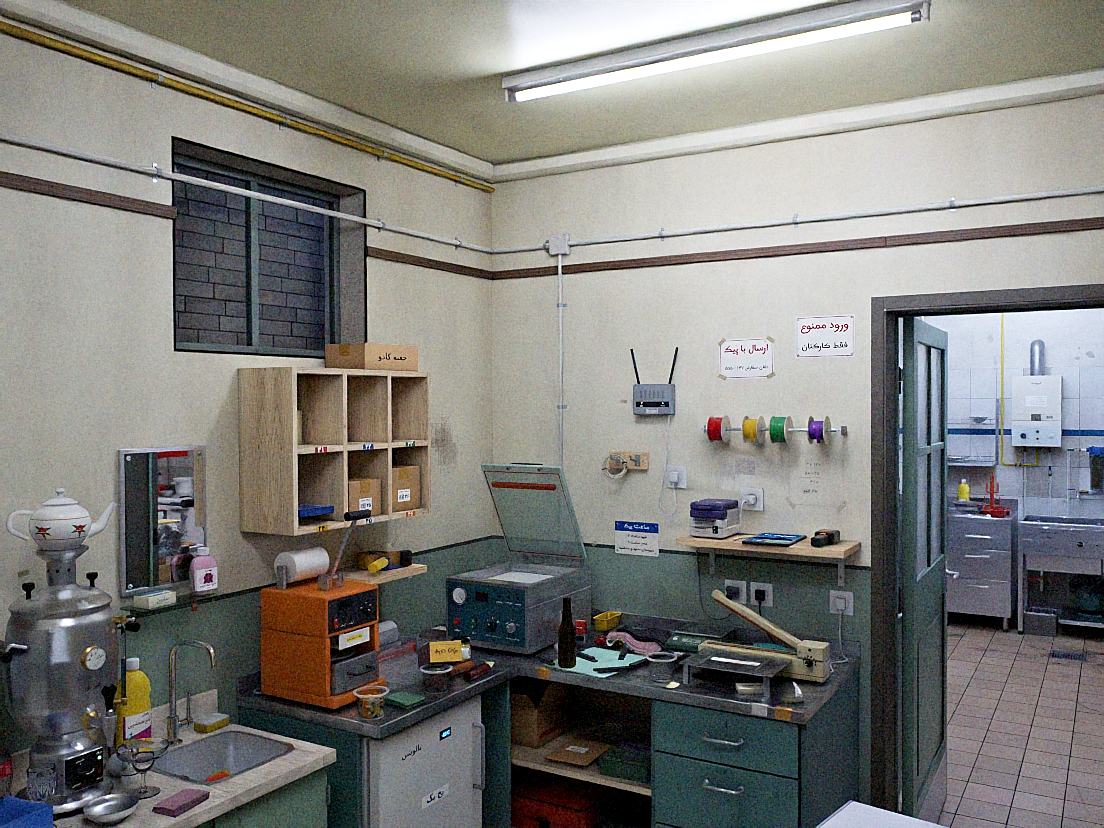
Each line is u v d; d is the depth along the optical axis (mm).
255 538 2960
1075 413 7504
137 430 2601
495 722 3210
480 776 3061
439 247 3759
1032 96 2943
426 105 3199
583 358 3849
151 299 2637
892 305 3223
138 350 2602
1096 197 2914
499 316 4057
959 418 7943
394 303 3526
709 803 2866
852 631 3315
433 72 2879
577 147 3737
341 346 3146
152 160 2638
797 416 3402
